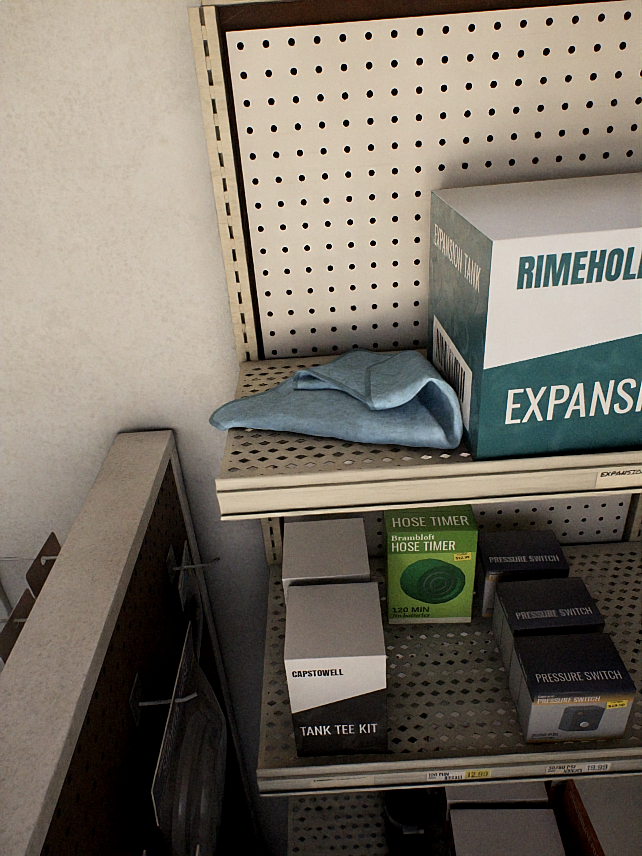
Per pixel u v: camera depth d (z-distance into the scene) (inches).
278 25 25.12
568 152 26.96
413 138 26.56
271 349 31.33
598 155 27.04
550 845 32.54
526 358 20.21
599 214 19.90
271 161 26.91
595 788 32.53
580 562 38.98
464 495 22.51
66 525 38.46
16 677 21.13
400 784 27.47
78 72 26.29
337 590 27.32
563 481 22.28
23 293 31.04
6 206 28.94
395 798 36.56
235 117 26.77
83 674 21.06
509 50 25.00
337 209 27.97
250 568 40.54
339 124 26.23
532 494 22.54
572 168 27.29
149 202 28.98
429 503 22.44
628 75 25.52
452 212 22.11
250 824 52.49
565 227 18.86
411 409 24.58
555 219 19.74
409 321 30.72
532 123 26.35
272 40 24.67
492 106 26.00
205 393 34.05
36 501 37.50
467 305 21.35
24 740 19.12
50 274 30.59
